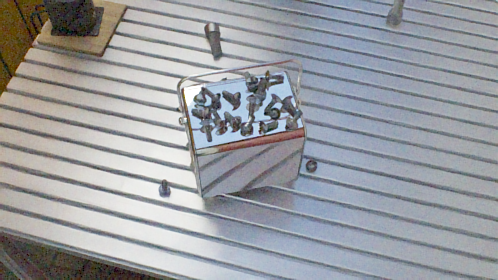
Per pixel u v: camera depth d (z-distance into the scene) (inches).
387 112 40.06
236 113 31.67
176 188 37.25
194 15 44.83
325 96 40.75
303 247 34.67
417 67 42.27
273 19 44.70
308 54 42.81
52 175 37.34
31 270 47.04
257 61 42.65
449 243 34.87
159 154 38.06
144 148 38.30
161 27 44.39
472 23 44.75
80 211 35.79
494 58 42.84
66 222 35.63
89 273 69.24
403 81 41.55
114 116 39.66
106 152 38.10
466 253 34.81
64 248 35.00
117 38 43.49
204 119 30.51
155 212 35.81
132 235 34.97
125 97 40.64
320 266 34.53
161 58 42.94
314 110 40.09
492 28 44.50
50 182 36.85
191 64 42.63
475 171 37.59
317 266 34.53
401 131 39.22
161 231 35.14
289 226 35.40
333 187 36.87
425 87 41.28
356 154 38.21
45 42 42.67
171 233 35.07
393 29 44.28
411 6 45.64
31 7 65.74
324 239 34.96
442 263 34.18
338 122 39.57
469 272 33.88
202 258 34.73
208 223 35.45
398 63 42.45
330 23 44.53
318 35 43.84
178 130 39.65
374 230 35.35
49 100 40.92
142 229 35.19
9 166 37.99
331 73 41.87
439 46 43.40
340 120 39.66
